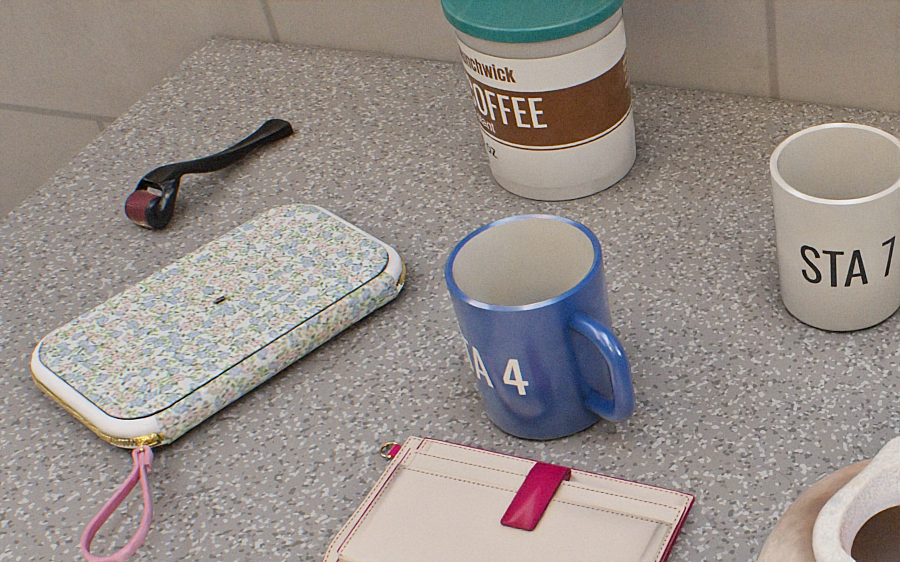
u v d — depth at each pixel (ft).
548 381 2.267
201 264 2.620
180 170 2.853
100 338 2.460
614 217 2.860
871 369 2.500
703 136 3.089
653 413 2.419
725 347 2.549
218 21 3.446
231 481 2.305
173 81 3.293
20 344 2.574
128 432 2.307
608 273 2.719
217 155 2.958
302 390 2.472
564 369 2.264
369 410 2.431
